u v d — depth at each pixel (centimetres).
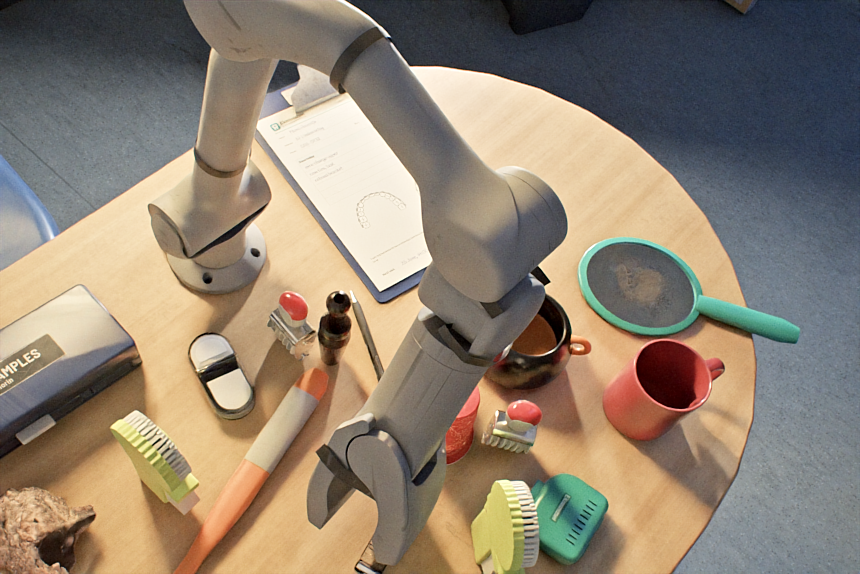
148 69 202.4
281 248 100.5
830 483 179.9
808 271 203.4
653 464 95.0
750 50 233.3
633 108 219.0
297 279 99.0
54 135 190.7
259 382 92.7
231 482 85.8
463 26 223.3
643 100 220.6
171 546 84.0
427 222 54.1
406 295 100.1
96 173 187.9
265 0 52.5
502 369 93.0
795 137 221.7
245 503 85.2
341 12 51.9
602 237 107.8
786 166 217.0
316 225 102.6
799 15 241.5
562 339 93.1
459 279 55.0
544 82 218.8
